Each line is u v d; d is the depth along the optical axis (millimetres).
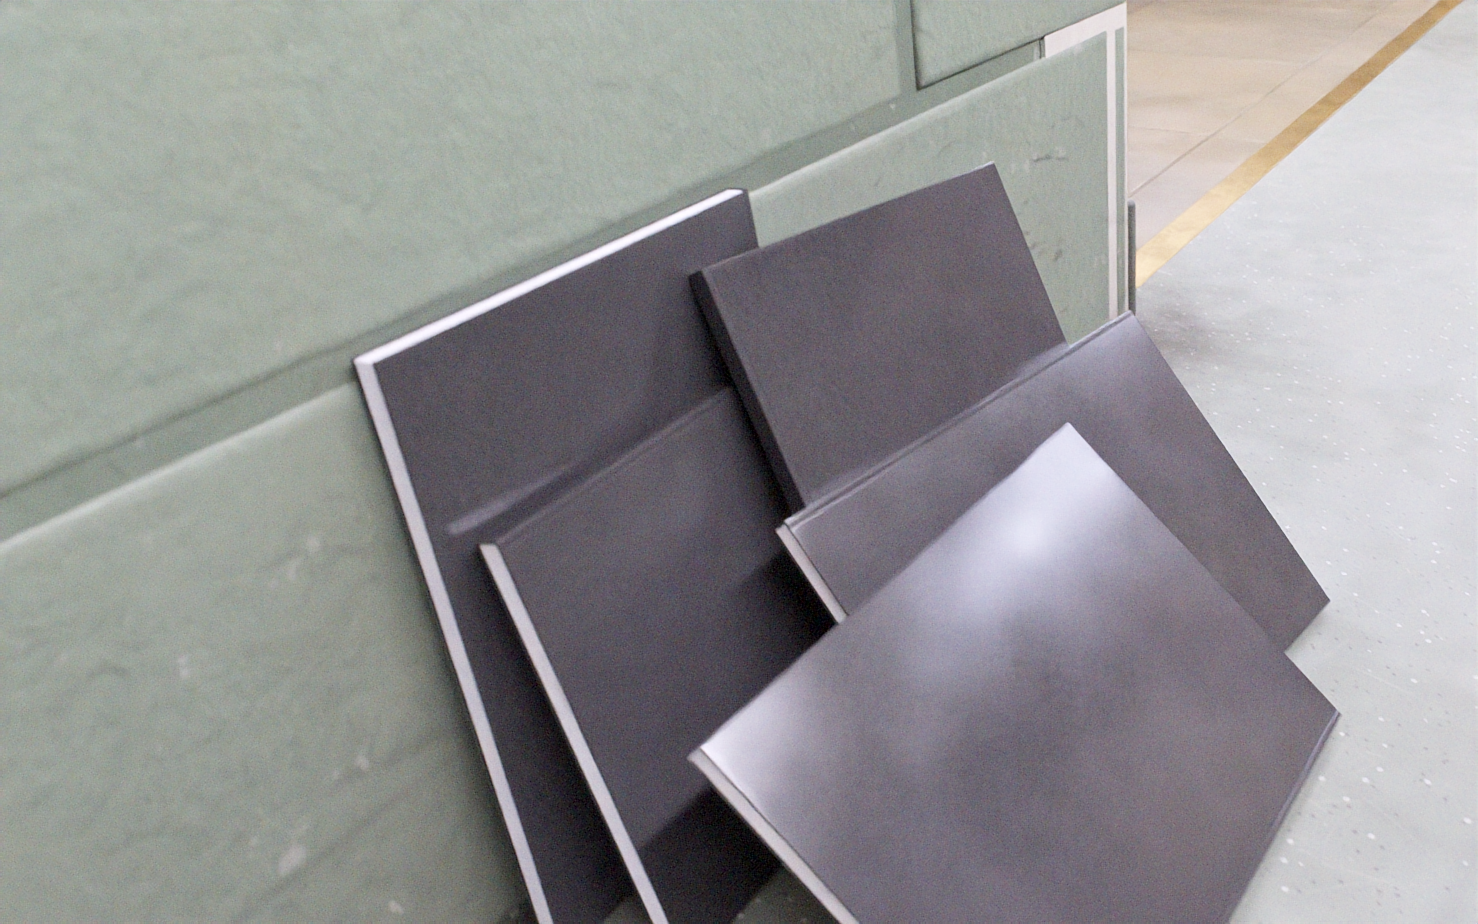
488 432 430
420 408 407
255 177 362
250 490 375
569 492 447
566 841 476
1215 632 567
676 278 499
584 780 453
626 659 461
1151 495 615
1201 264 1079
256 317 369
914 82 647
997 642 497
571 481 457
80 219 325
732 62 526
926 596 490
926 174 666
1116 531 568
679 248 499
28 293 318
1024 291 623
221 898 387
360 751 422
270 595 385
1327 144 1370
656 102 493
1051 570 533
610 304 471
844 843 416
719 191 533
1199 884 486
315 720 405
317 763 408
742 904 498
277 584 387
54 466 329
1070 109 800
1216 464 651
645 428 492
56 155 318
